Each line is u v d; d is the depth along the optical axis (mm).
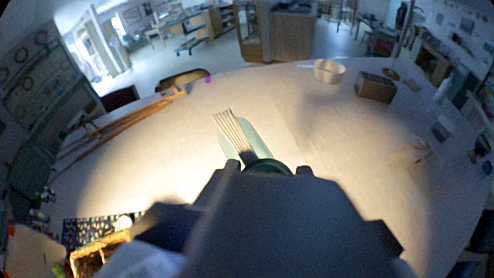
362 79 700
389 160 522
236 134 142
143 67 3429
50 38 1031
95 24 2218
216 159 620
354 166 537
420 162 486
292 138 644
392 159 520
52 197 502
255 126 703
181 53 3506
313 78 904
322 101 768
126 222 466
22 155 908
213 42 3690
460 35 1000
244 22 5001
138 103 956
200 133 711
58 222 438
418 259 272
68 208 496
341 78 837
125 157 673
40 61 1019
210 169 595
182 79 1070
